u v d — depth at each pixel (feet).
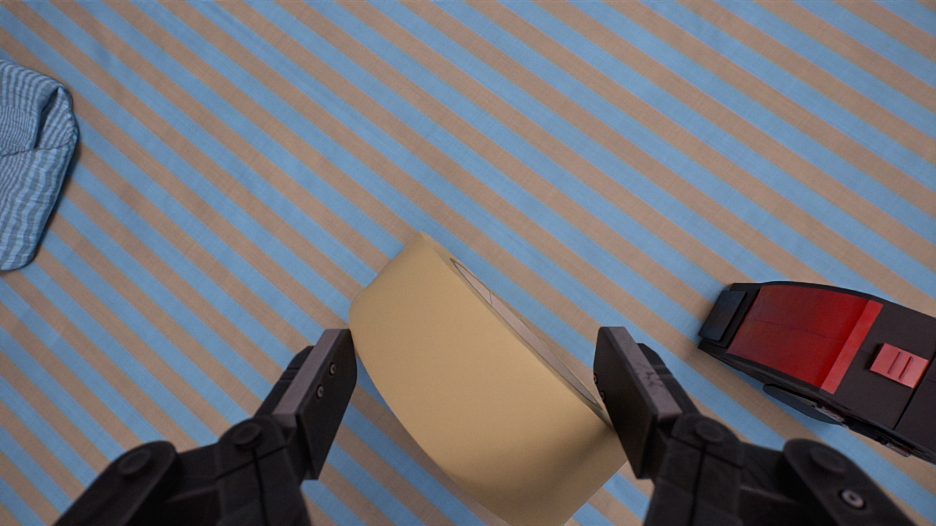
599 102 0.697
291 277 0.736
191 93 0.782
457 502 0.678
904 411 0.394
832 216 0.646
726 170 0.667
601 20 0.706
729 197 0.664
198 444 0.733
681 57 0.687
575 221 0.688
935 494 0.605
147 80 0.794
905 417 0.393
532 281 0.689
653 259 0.670
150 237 0.771
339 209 0.734
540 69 0.712
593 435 0.331
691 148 0.676
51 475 0.760
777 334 0.490
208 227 0.759
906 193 0.636
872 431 0.444
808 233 0.648
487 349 0.324
